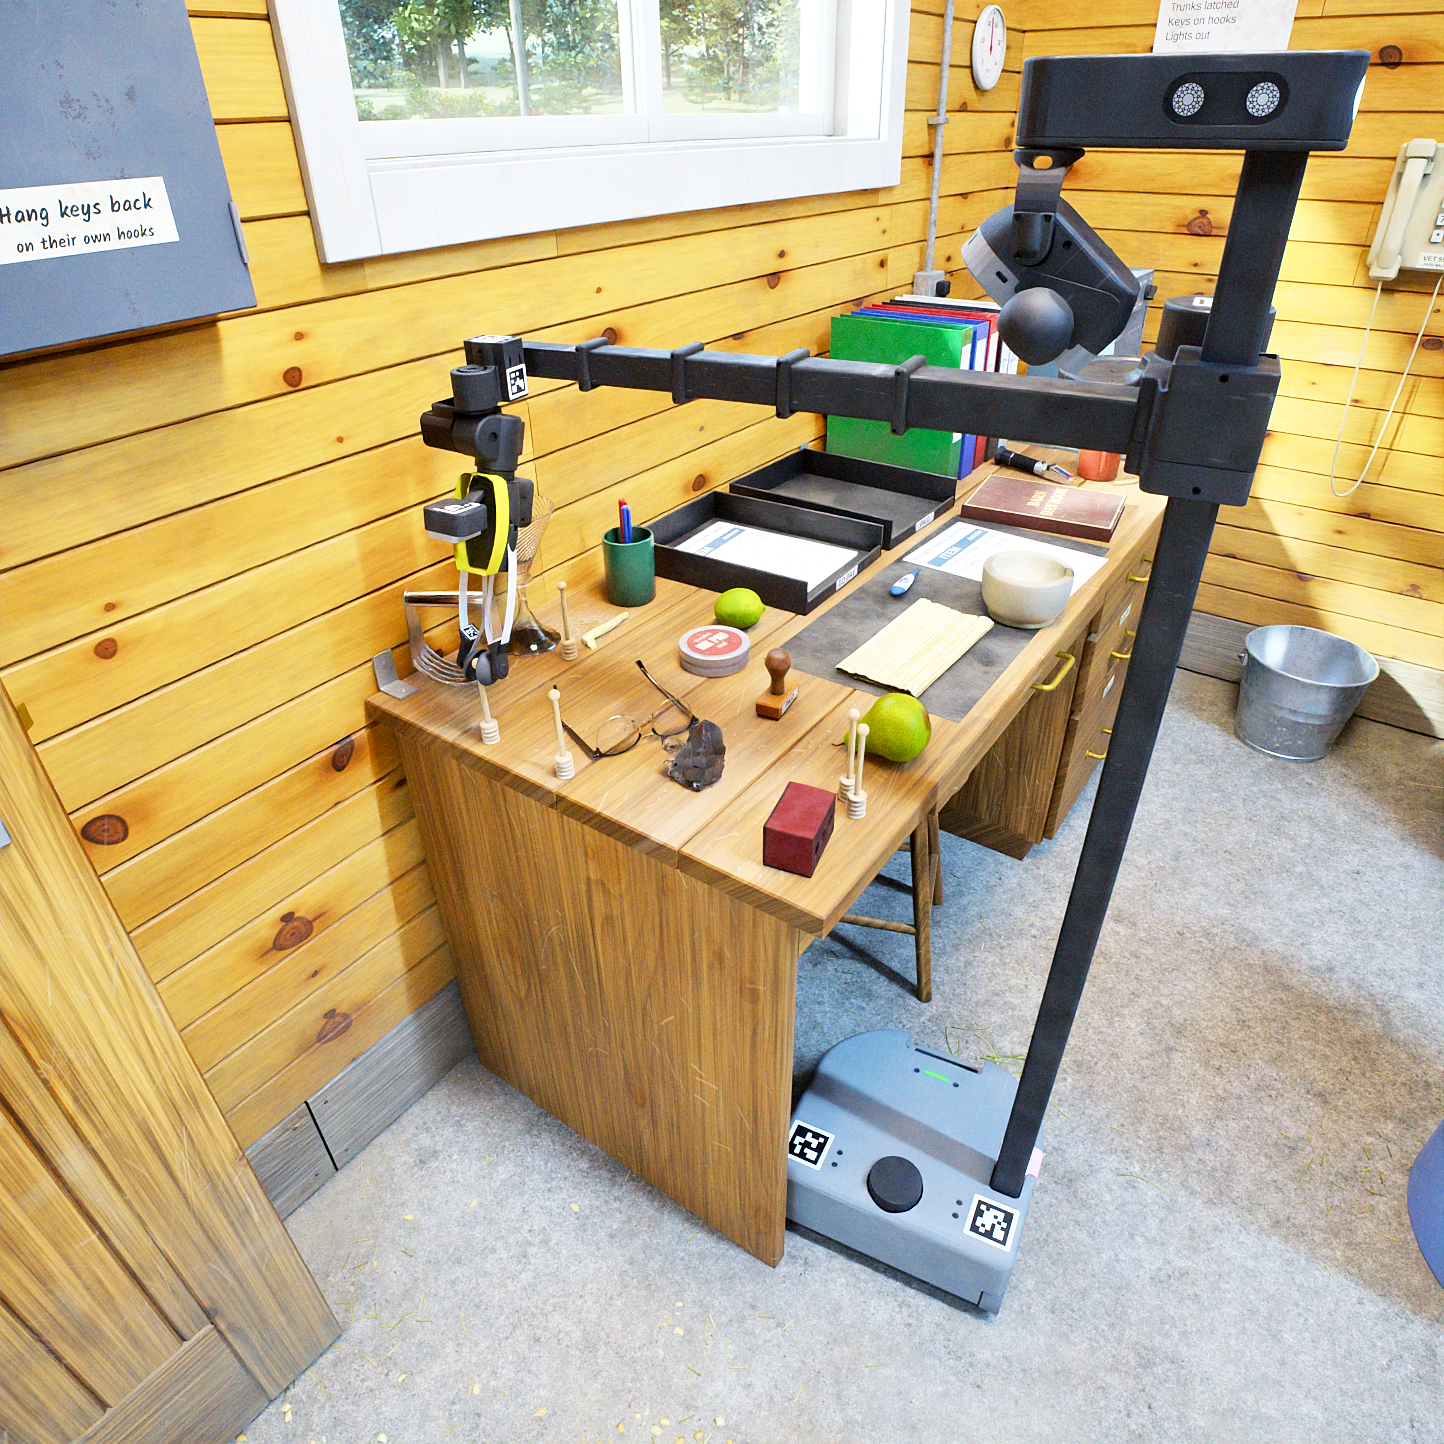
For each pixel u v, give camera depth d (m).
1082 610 1.366
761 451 1.792
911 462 1.821
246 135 0.874
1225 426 0.650
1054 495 1.696
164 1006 0.858
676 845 0.944
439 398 1.156
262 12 0.849
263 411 0.976
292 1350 1.149
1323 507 2.259
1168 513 0.716
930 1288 1.266
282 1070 1.276
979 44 1.966
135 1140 0.874
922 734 1.017
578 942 1.189
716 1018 1.077
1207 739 2.368
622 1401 1.156
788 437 1.857
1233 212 0.604
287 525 1.041
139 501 0.901
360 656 1.178
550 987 1.297
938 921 1.863
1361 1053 1.557
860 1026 1.652
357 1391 1.168
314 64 0.887
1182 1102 1.496
